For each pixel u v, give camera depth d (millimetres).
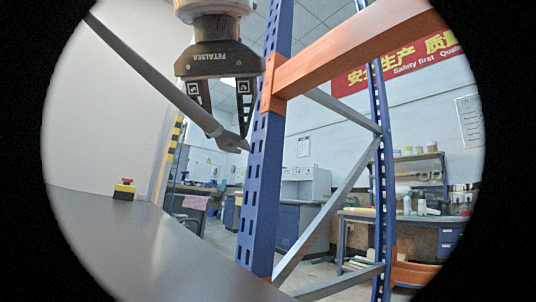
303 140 3853
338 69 282
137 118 779
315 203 2941
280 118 381
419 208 1636
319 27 3230
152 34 868
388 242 574
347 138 3050
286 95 371
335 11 2870
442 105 2027
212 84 5443
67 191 510
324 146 3390
